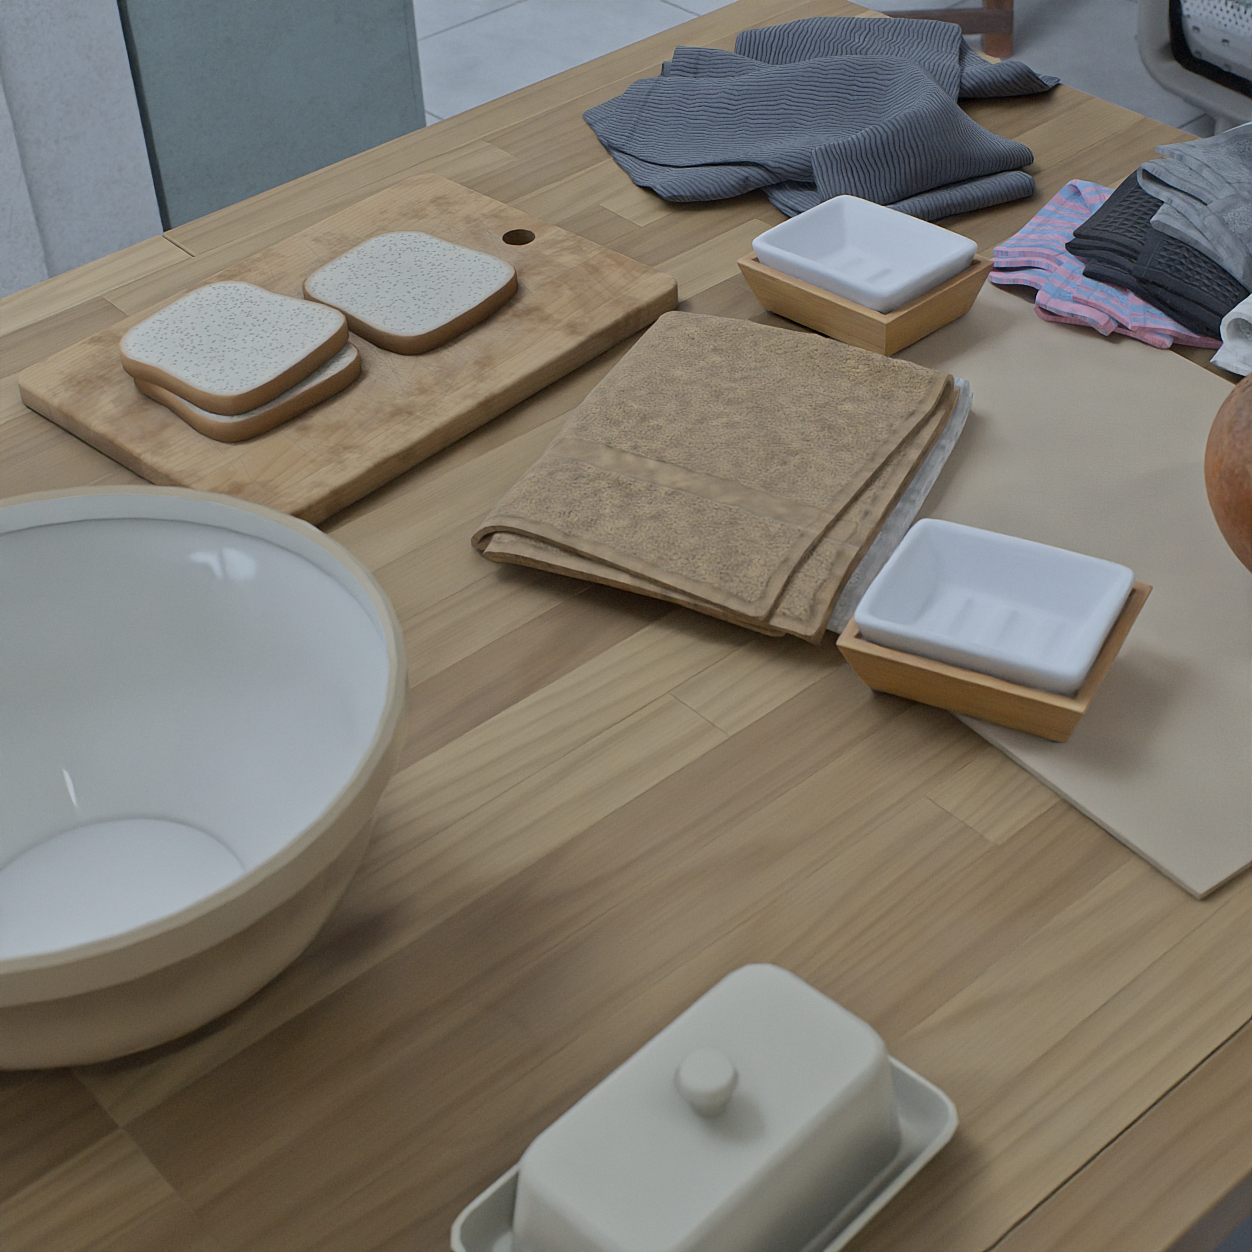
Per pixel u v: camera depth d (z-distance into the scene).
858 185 1.370
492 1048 0.859
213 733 0.955
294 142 3.109
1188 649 1.029
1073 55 3.670
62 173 2.857
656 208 1.409
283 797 0.928
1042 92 1.522
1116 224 1.279
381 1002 0.881
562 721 1.013
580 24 3.854
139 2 2.830
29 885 0.928
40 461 1.203
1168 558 1.086
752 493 1.089
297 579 0.914
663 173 1.431
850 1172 0.779
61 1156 0.826
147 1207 0.806
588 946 0.900
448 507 1.153
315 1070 0.854
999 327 1.266
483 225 1.363
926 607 1.027
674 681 1.033
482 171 1.460
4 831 0.941
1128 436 1.172
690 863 0.936
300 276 1.321
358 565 0.882
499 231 1.356
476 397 1.205
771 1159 0.738
